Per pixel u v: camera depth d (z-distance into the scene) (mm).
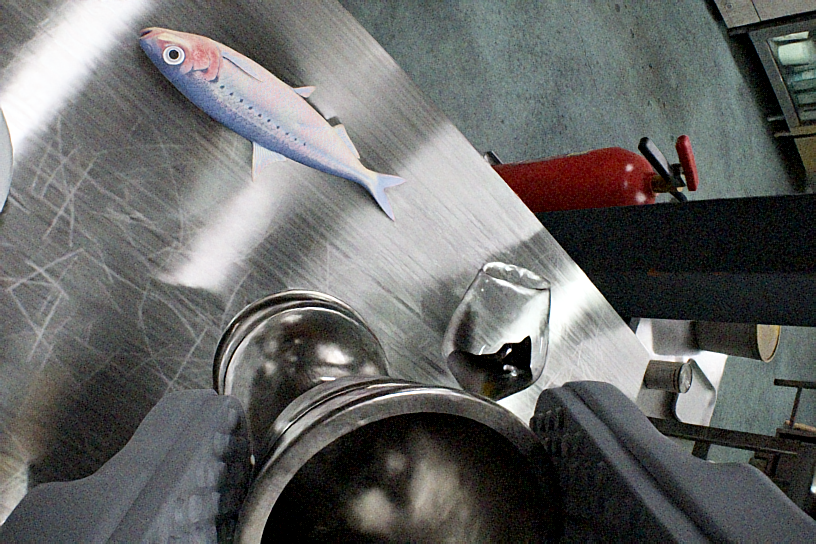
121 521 51
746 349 1777
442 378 555
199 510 63
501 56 1632
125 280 381
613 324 731
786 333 3183
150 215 391
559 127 1792
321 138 449
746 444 811
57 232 352
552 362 656
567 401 82
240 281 433
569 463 77
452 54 1517
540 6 1745
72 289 359
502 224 603
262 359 127
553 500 77
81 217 362
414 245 533
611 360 730
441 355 554
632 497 57
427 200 542
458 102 1530
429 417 103
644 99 2120
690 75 2377
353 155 478
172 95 398
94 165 366
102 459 369
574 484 73
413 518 103
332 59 478
